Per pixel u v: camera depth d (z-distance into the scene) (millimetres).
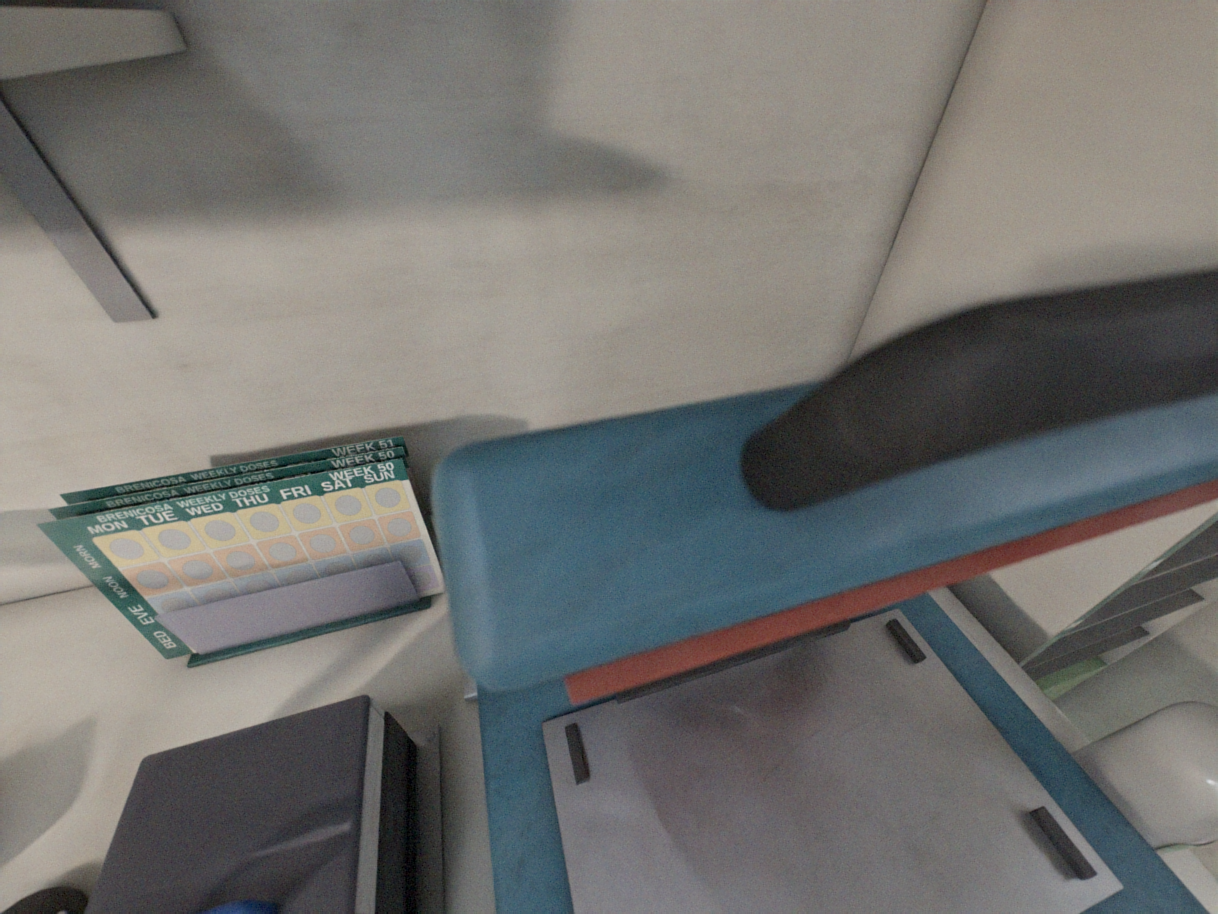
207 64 296
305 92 317
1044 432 61
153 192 327
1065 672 745
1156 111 320
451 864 349
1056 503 117
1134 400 62
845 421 70
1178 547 362
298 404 455
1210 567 548
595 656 92
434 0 307
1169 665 706
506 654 86
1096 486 120
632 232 443
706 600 95
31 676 442
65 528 361
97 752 398
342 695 435
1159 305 61
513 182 388
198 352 400
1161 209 327
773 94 403
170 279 361
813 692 358
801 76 400
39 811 368
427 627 485
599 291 472
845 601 113
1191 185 311
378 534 446
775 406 111
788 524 102
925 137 469
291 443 479
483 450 97
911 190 502
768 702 352
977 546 114
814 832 296
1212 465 131
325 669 452
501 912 271
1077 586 423
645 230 446
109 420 413
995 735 338
